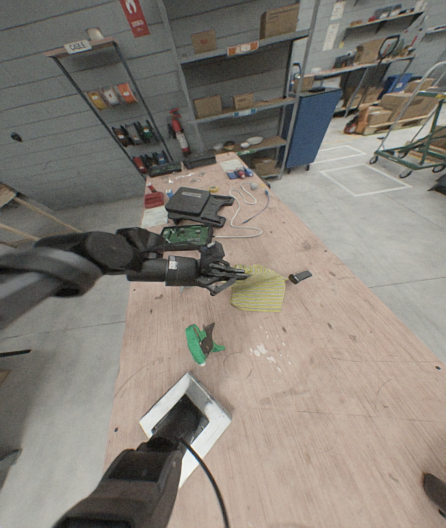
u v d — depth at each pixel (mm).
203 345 240
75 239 127
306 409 278
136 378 344
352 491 222
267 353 339
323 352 326
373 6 2642
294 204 1885
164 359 360
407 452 236
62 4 1068
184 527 222
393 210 1593
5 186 3078
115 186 2404
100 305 1370
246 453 257
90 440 841
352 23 2691
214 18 1186
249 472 244
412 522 202
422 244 1303
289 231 560
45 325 1322
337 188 1967
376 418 261
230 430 275
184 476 240
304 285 425
